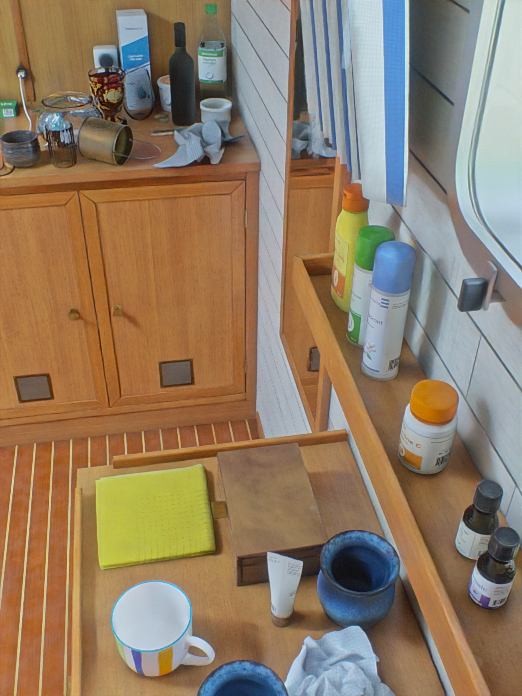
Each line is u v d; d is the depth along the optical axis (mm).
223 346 2231
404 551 685
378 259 794
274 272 1838
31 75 2118
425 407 712
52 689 1698
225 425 2406
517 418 678
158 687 927
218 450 1238
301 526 1044
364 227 866
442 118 774
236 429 2392
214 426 2402
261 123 1813
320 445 1271
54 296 2023
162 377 2258
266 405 2184
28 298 2012
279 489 1098
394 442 798
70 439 2345
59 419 2283
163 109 2152
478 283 647
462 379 790
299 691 901
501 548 591
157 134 1989
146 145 1943
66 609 1864
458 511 723
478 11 627
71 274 1992
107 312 2080
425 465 749
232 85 2227
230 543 1072
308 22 899
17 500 2143
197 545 1086
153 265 2021
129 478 1188
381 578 974
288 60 1455
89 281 2010
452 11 725
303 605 1023
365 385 872
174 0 2067
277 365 1928
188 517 1129
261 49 1719
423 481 754
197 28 2123
